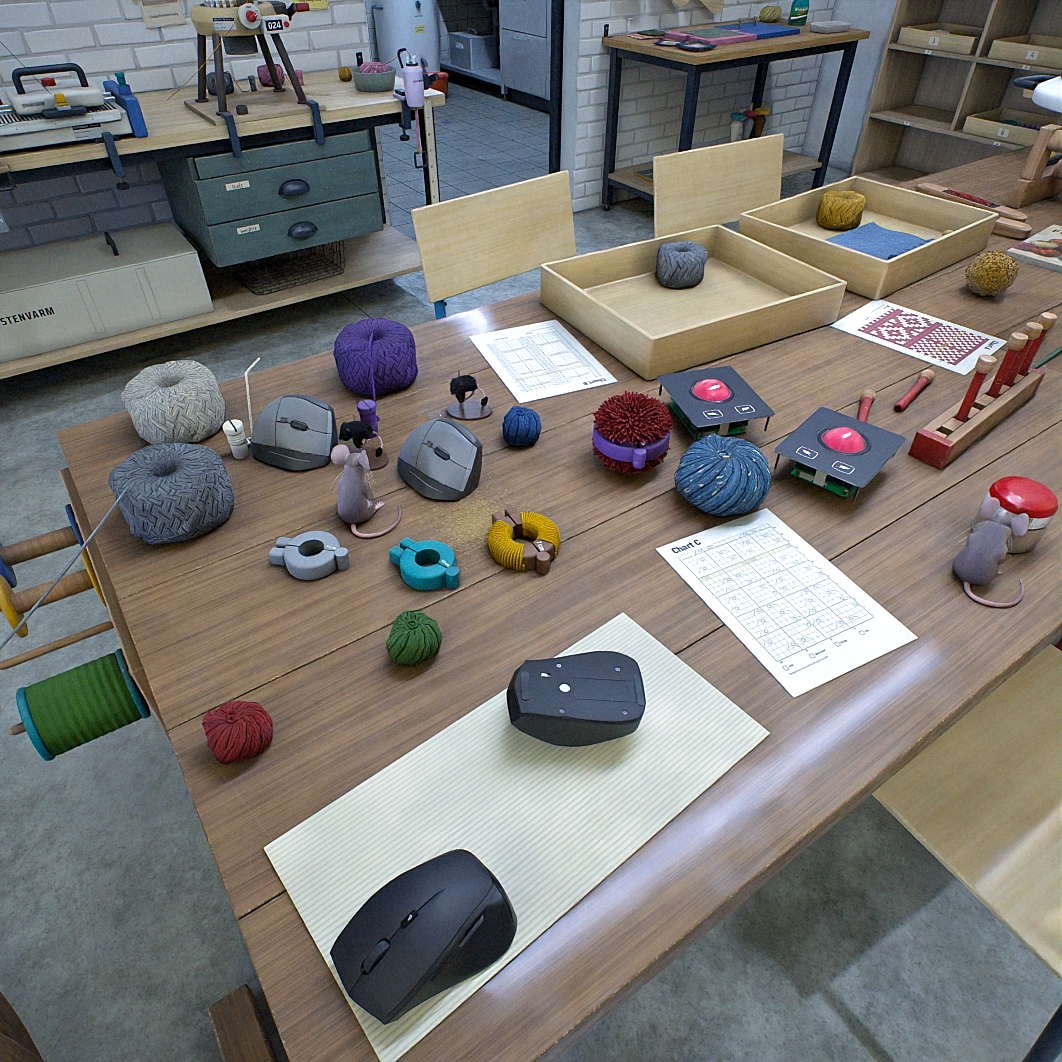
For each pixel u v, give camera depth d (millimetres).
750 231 1357
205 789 574
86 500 843
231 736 567
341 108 2294
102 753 1435
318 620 705
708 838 543
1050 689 990
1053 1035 788
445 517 818
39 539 943
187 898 1229
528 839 540
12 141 1894
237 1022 1061
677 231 1689
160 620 706
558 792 568
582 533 797
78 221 2570
